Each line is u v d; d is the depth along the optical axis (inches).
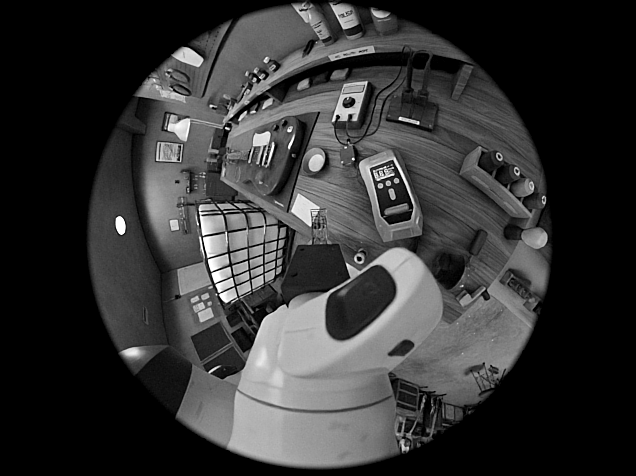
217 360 38.94
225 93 12.63
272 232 52.47
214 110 19.31
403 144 7.48
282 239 59.16
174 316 43.89
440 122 4.80
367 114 8.23
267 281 61.42
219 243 32.13
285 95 12.94
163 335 26.12
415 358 35.36
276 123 12.63
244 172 19.45
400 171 7.02
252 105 19.11
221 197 100.07
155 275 47.95
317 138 11.96
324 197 13.13
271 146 13.86
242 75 8.45
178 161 48.24
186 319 49.23
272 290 90.99
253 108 17.81
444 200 6.66
